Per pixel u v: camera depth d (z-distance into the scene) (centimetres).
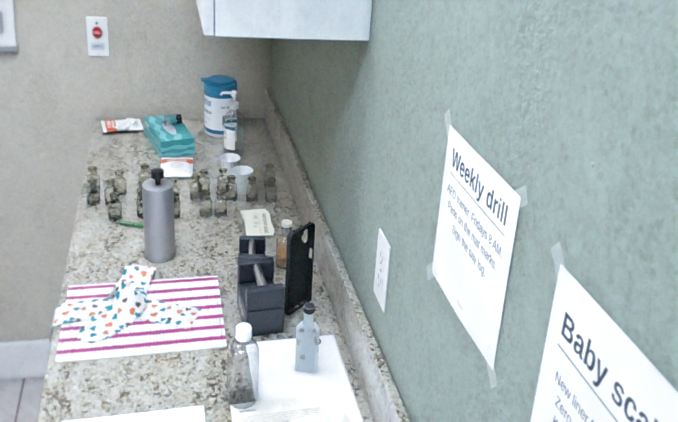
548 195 73.6
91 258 171.4
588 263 67.1
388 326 128.2
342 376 141.8
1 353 271.2
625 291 61.8
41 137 248.1
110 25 241.0
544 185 74.3
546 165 73.9
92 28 239.3
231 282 167.6
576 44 68.1
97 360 139.8
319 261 175.3
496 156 84.8
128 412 128.4
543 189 74.6
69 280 162.6
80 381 134.2
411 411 117.3
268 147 241.3
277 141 235.9
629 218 61.0
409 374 117.7
